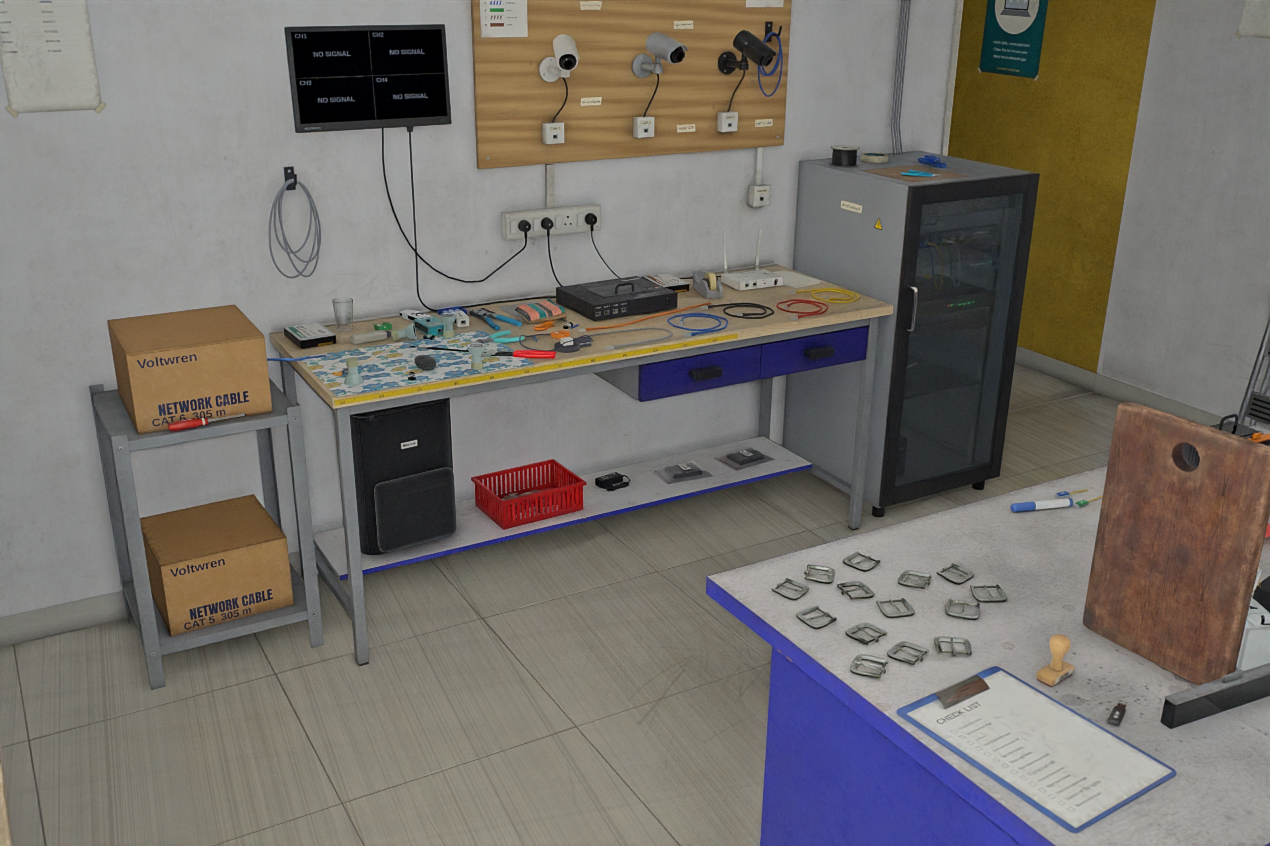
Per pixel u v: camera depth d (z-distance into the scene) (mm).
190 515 3353
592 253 3853
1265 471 1680
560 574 3735
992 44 5545
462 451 3846
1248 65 4491
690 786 2779
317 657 3278
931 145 4429
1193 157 4754
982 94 5652
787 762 2195
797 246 4234
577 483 3754
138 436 2921
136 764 2837
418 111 3326
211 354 2958
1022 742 1698
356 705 3068
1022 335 5692
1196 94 4696
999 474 4328
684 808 2707
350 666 3237
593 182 3772
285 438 3531
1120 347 5214
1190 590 1814
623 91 3702
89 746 2900
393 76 3267
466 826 2645
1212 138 4669
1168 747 1698
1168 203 4887
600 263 3879
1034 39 5332
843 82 4135
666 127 3820
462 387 3123
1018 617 2032
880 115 4263
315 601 3281
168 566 3081
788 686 2148
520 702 3088
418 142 3446
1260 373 4663
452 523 3557
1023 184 3914
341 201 3388
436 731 2968
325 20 3209
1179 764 1662
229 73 3131
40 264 3051
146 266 3182
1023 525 2367
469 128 3509
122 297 3176
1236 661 1797
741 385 4341
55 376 3156
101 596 3403
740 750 2908
